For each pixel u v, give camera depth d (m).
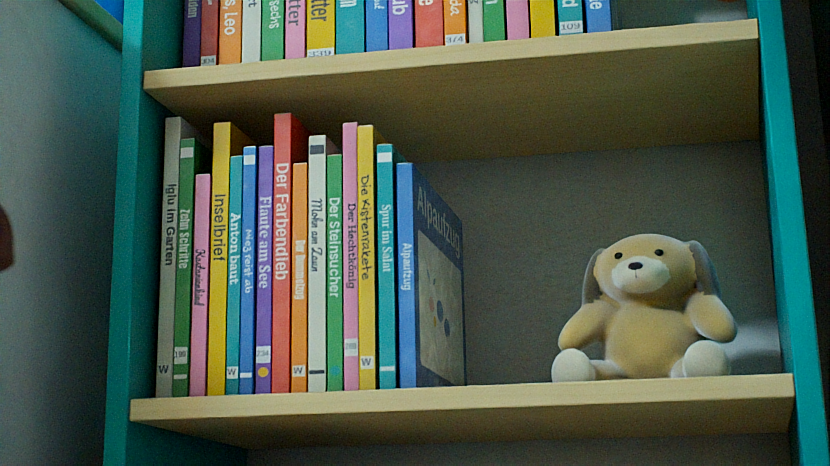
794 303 1.047
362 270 1.151
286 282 1.172
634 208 1.383
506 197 1.413
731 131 1.351
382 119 1.302
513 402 1.072
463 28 1.244
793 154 1.079
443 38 1.249
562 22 1.216
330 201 1.188
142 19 1.230
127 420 1.128
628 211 1.383
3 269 0.661
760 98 1.239
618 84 1.217
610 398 1.058
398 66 1.172
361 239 1.159
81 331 1.271
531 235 1.396
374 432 1.245
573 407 1.077
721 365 1.112
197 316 1.181
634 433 1.284
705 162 1.382
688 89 1.232
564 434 1.285
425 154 1.412
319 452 1.376
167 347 1.179
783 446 1.290
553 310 1.370
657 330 1.177
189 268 1.193
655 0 1.441
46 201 1.227
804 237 1.059
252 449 1.391
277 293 1.171
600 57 1.152
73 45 1.305
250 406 1.113
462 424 1.188
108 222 1.346
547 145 1.387
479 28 1.246
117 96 1.391
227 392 1.157
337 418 1.131
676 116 1.304
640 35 1.136
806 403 1.024
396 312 1.140
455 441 1.339
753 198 1.362
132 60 1.220
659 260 1.185
